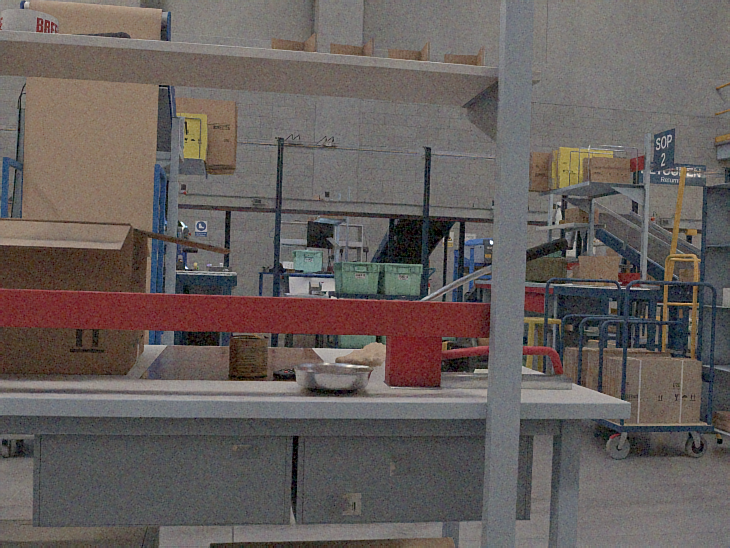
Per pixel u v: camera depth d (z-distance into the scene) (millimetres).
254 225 13667
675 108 14958
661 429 4079
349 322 1322
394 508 1449
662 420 4158
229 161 5933
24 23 1296
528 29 1331
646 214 6232
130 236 1529
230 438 1397
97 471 1360
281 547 1881
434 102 1583
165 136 4458
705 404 4454
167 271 4126
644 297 5391
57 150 3841
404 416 1339
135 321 1264
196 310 1280
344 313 1320
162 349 2033
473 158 8705
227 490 1398
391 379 1495
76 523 1355
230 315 1289
